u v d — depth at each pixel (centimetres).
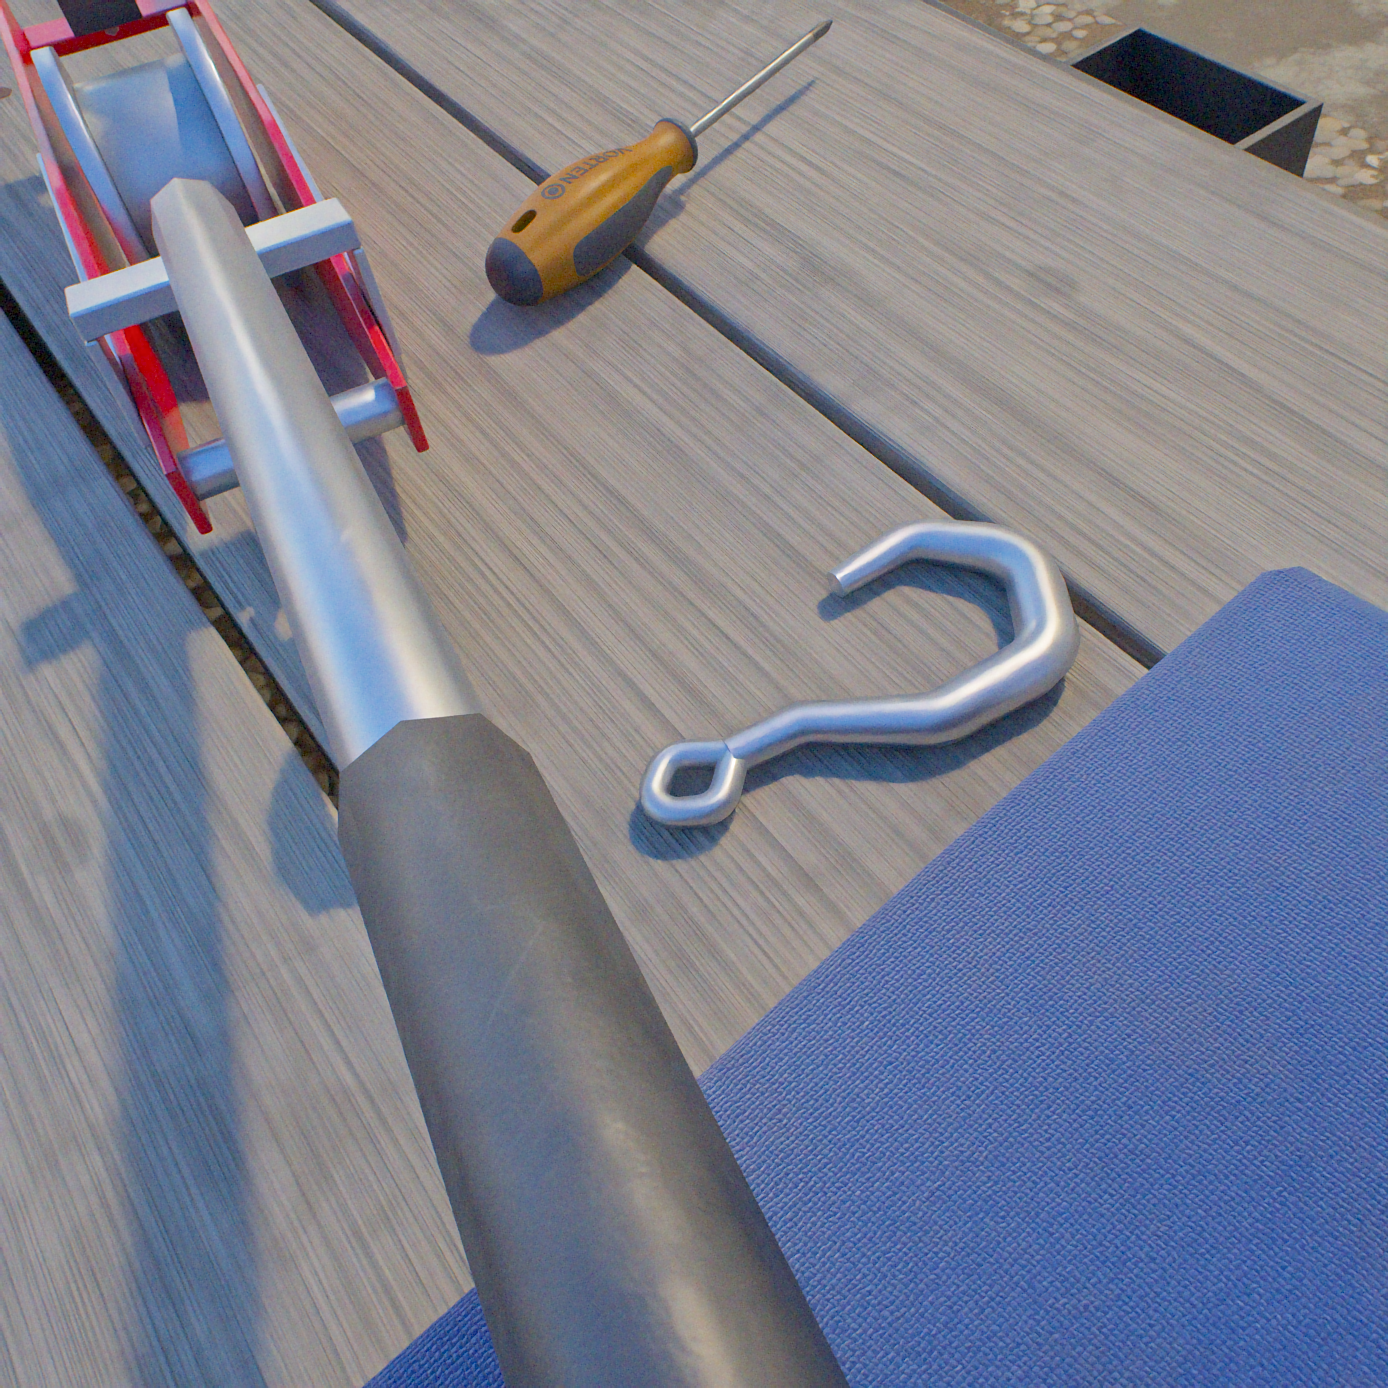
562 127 53.3
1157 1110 18.3
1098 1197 17.7
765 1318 11.5
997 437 40.2
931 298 44.4
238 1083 30.2
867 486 39.4
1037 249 45.3
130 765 36.1
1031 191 47.3
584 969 14.4
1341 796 21.0
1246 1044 18.7
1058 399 40.8
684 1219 12.2
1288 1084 18.2
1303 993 19.0
